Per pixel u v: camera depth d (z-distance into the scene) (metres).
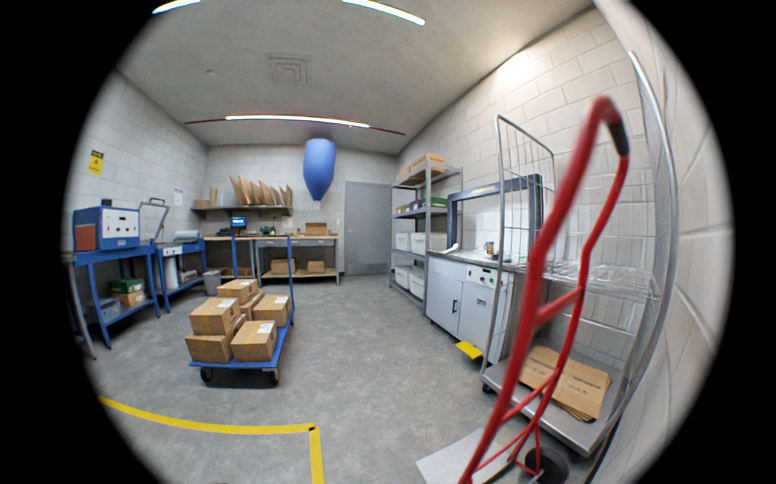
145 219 1.220
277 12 0.673
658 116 0.161
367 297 2.628
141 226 1.156
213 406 0.532
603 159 0.731
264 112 2.041
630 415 0.239
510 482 0.321
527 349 0.219
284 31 0.884
